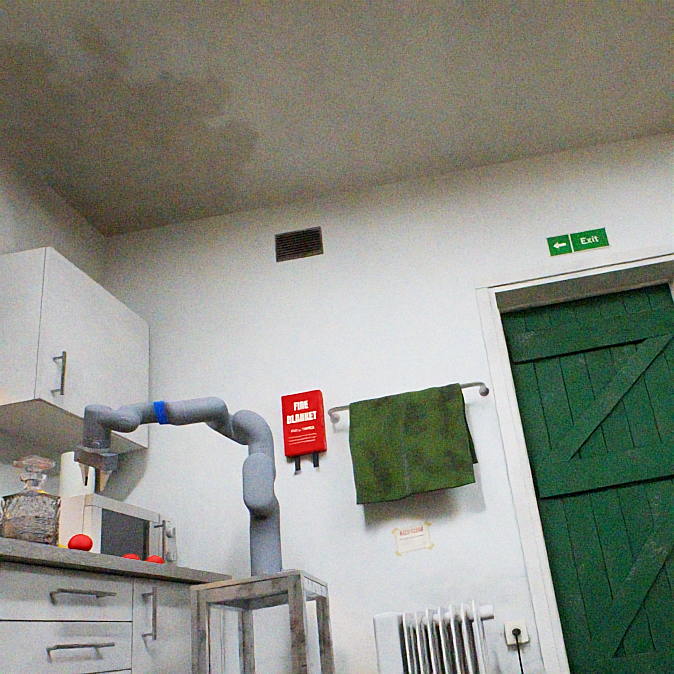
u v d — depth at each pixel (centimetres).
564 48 229.3
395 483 228.4
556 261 262.3
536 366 266.0
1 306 196.7
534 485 250.0
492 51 225.5
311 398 245.7
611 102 257.6
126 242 280.3
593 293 272.3
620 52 235.1
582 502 246.5
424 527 230.6
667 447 248.9
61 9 186.9
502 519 229.8
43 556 139.2
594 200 270.6
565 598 235.6
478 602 205.1
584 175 275.0
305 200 280.9
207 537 235.2
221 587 159.0
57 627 144.3
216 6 193.8
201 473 243.3
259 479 176.9
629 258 258.8
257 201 277.2
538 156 279.9
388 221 274.3
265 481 177.4
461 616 194.6
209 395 253.7
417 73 228.9
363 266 267.9
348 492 237.0
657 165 274.1
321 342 257.8
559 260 262.4
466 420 236.1
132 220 275.2
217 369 257.1
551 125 264.0
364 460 226.9
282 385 252.9
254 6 195.8
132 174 250.8
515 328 272.3
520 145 271.9
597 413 255.5
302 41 209.5
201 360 258.9
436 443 227.8
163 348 261.9
